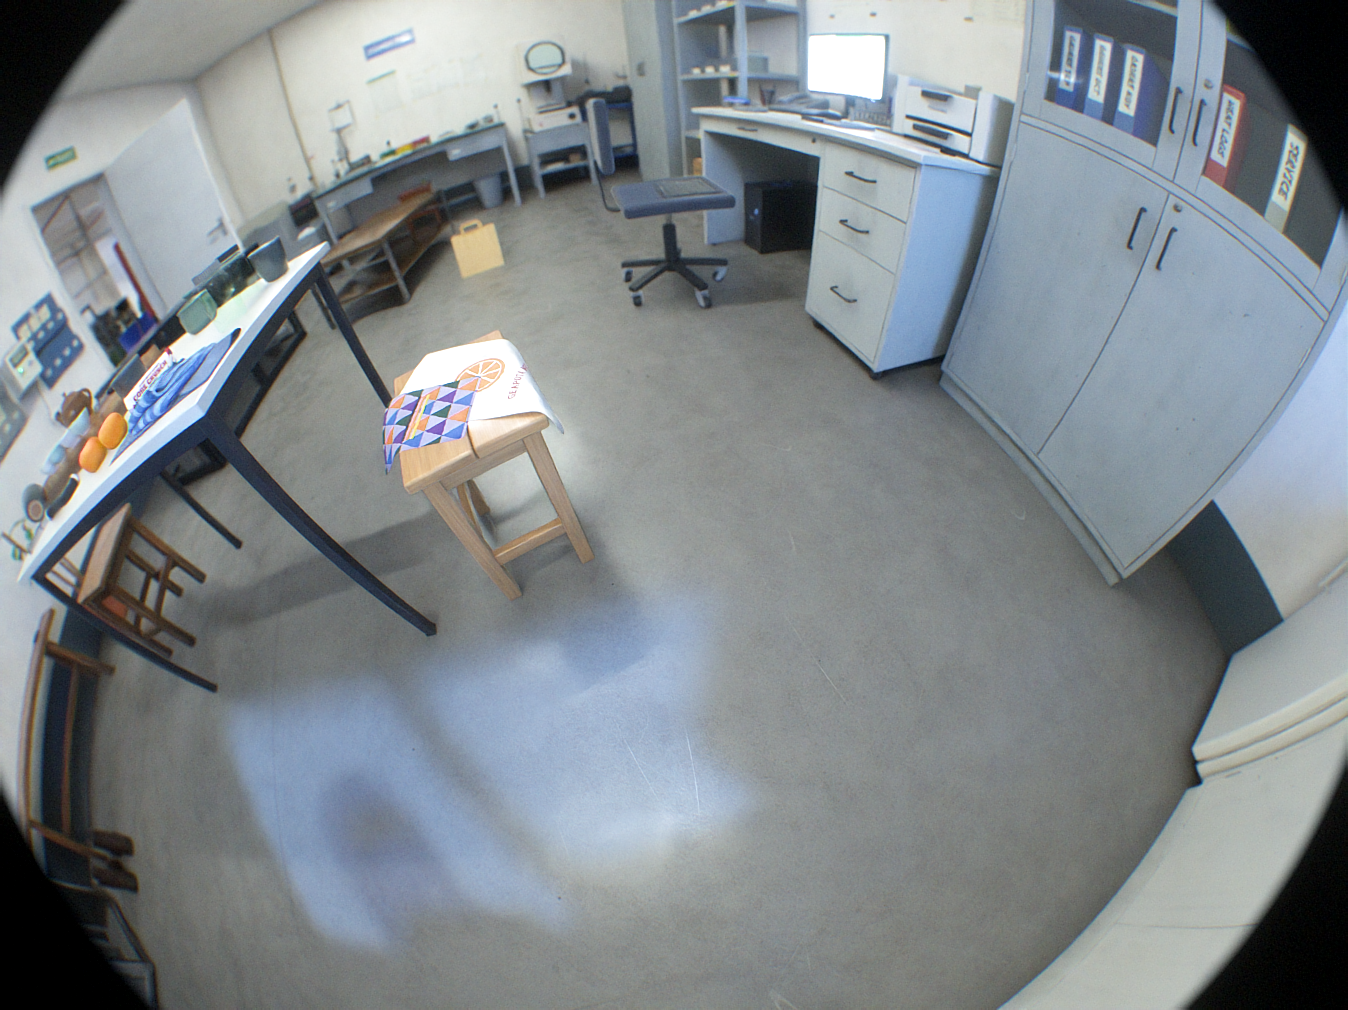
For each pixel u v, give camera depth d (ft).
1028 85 1.559
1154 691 1.868
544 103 9.378
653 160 9.450
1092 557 2.747
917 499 3.372
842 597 2.918
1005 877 1.470
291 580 3.265
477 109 9.283
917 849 1.773
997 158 2.433
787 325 5.094
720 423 4.071
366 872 1.742
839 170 3.292
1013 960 1.024
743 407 4.189
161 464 1.083
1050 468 3.037
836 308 4.351
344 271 9.682
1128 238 1.536
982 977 1.024
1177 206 1.017
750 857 1.921
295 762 2.186
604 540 3.371
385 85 7.354
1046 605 2.607
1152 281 1.493
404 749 2.367
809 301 4.791
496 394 2.240
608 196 9.852
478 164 10.733
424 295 6.940
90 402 1.189
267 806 1.891
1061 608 2.561
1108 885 1.075
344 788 2.124
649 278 5.363
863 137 2.702
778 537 3.272
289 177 7.885
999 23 1.861
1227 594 1.762
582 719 2.533
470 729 2.486
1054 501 3.119
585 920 1.700
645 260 5.707
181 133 2.770
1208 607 2.011
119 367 2.697
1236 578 1.653
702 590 3.054
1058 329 2.510
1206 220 0.849
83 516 0.808
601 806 2.176
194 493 4.307
